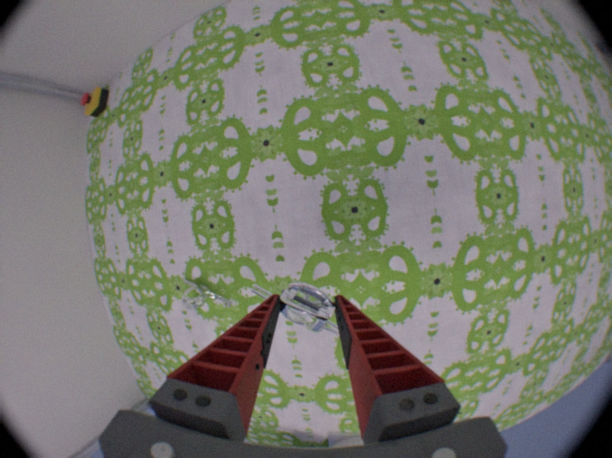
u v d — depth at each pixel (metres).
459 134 0.241
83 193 0.468
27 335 0.197
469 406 0.256
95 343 0.422
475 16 0.187
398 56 0.247
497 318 0.242
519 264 0.227
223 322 0.362
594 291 0.150
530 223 0.217
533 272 0.218
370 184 0.281
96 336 0.435
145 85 0.371
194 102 0.337
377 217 0.283
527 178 0.213
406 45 0.241
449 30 0.213
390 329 0.290
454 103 0.236
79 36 0.192
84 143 0.455
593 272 0.155
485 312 0.248
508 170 0.223
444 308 0.267
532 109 0.190
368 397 0.054
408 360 0.067
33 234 0.286
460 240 0.255
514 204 0.225
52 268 0.339
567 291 0.188
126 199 0.405
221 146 0.330
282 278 0.324
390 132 0.267
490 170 0.233
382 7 0.237
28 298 0.238
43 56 0.153
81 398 0.281
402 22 0.234
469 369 0.257
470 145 0.238
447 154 0.249
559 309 0.195
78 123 0.417
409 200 0.270
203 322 0.375
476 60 0.211
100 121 0.432
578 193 0.171
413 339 0.282
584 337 0.151
